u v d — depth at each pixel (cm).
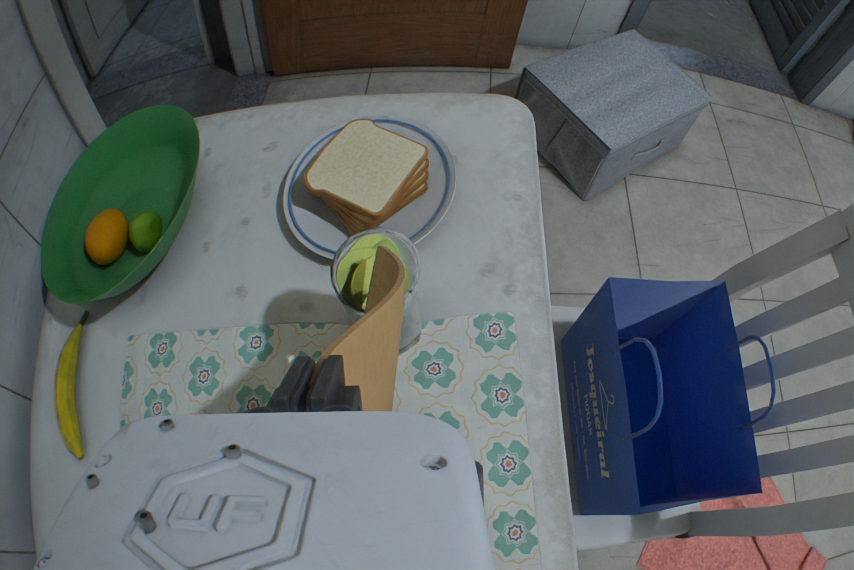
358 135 48.2
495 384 51.1
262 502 7.5
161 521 6.4
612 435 62.6
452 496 8.9
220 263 45.5
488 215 55.8
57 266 32.2
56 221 32.0
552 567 48.0
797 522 60.9
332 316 48.1
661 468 82.3
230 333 44.2
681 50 177.5
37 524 29.1
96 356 37.8
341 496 8.2
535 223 57.1
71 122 34.5
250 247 47.0
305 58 123.7
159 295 42.2
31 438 31.4
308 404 14.2
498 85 147.9
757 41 197.7
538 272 55.6
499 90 147.4
